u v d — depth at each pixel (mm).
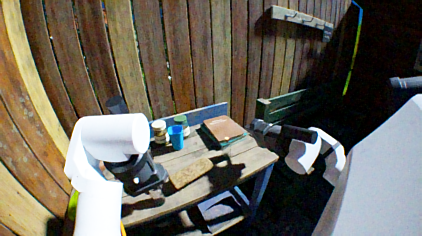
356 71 1622
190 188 484
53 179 394
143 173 272
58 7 349
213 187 484
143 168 268
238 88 911
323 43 1129
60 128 521
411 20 741
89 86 541
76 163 170
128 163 239
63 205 384
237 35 746
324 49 1174
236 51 789
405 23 818
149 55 608
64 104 513
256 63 886
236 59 812
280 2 754
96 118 207
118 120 202
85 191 152
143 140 227
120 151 204
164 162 597
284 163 971
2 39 211
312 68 1196
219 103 863
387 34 1067
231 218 770
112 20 475
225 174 530
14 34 259
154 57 622
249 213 793
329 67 1354
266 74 964
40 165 339
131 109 677
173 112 788
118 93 616
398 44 985
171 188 486
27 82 338
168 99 743
